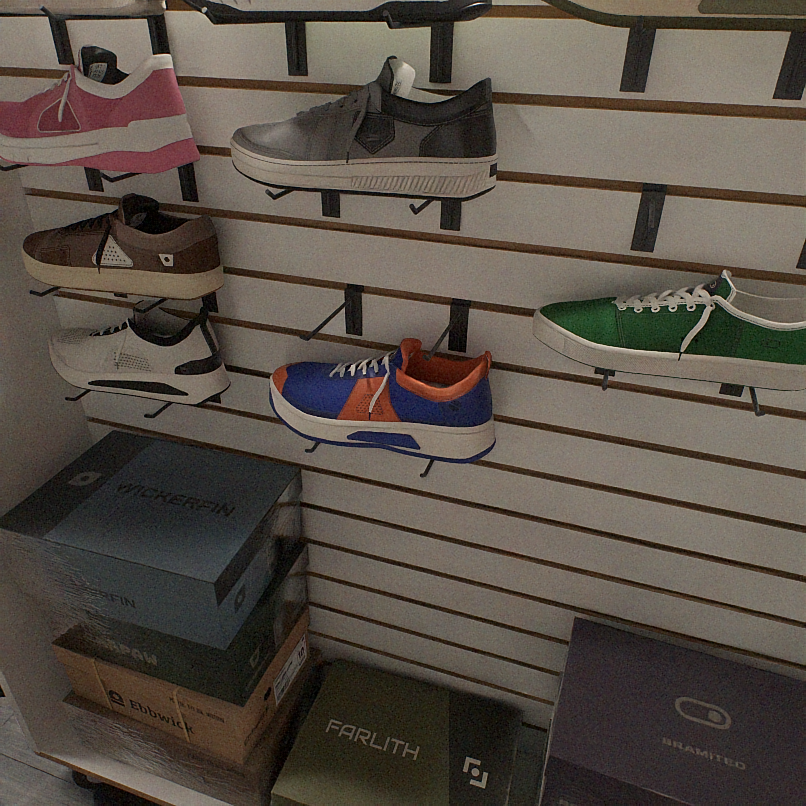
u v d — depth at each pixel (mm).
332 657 1227
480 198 726
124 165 731
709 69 602
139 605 882
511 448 873
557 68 641
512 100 679
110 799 1233
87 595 908
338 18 557
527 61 646
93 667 1020
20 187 920
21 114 745
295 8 560
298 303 870
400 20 546
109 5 627
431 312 813
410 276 799
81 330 958
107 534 874
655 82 620
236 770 1014
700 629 918
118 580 860
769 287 675
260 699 1002
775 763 764
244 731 982
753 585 855
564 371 794
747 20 468
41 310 992
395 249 788
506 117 677
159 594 855
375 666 1198
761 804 723
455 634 1086
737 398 742
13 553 902
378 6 543
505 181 709
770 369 625
